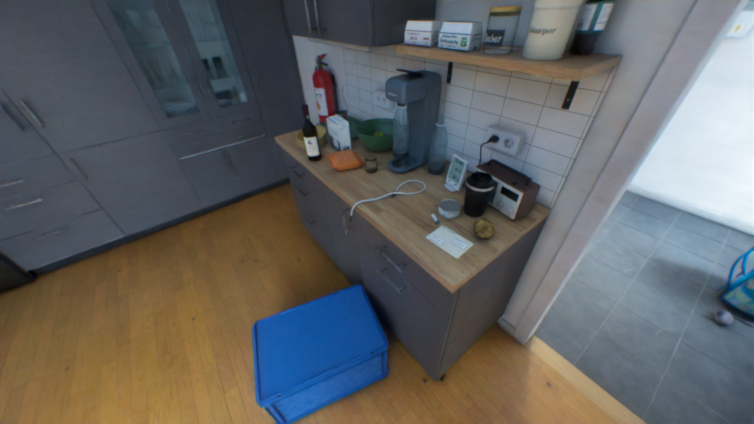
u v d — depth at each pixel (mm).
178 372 1509
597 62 700
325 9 1203
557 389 1374
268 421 1316
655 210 2424
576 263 1158
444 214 1071
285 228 2429
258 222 2511
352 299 1467
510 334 1594
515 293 1448
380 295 1445
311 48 2141
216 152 2388
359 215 1241
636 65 751
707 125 2112
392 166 1380
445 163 1427
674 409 1293
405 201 1178
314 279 1973
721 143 2093
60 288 2002
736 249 2040
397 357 1524
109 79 1792
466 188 1029
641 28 717
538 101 976
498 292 1235
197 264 2133
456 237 991
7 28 1477
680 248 2068
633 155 823
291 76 2467
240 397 1401
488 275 999
